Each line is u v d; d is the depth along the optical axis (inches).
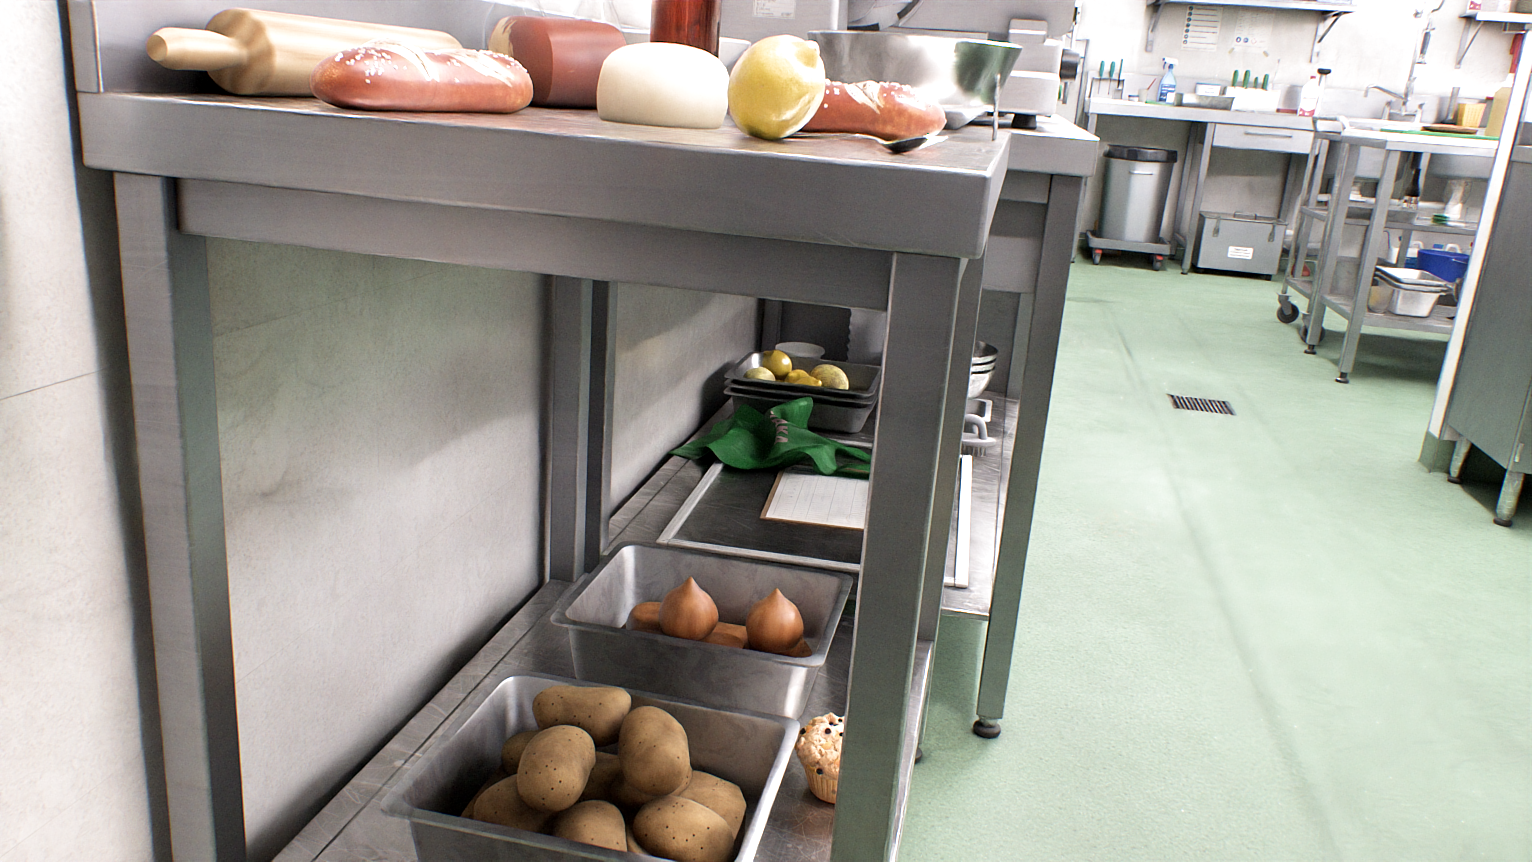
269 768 42.70
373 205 29.67
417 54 30.87
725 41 51.73
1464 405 122.08
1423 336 212.90
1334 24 274.48
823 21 63.22
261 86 32.32
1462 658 83.72
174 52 29.35
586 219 28.58
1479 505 118.50
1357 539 106.09
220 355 36.95
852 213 26.32
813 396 97.37
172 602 33.95
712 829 40.99
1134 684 76.26
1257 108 277.93
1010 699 73.14
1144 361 173.74
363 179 28.60
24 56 28.31
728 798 44.64
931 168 25.73
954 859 57.45
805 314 119.58
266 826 43.00
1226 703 74.72
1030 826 60.52
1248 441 135.30
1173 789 64.81
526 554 64.88
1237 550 101.14
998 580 65.66
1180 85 284.09
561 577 66.61
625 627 60.03
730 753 46.83
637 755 41.78
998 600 65.98
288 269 39.87
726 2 64.02
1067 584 91.25
